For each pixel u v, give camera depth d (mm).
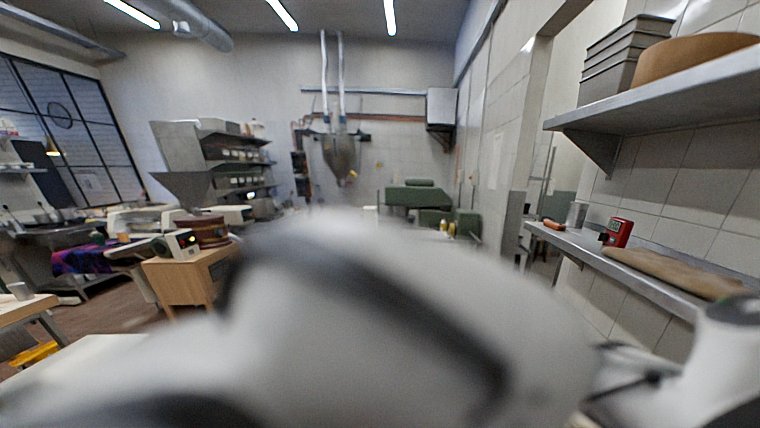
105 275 3886
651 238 798
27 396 124
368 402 110
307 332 97
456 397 114
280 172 5133
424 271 106
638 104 543
